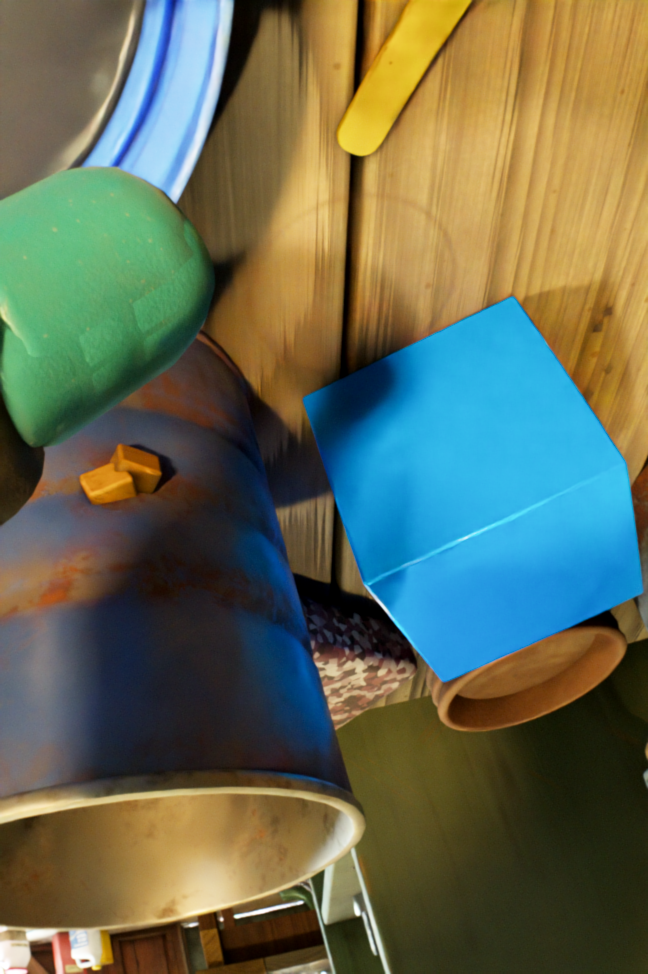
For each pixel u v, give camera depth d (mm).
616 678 517
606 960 391
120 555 151
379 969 821
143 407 185
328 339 239
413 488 215
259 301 222
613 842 440
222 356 227
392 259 221
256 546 177
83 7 148
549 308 250
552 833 445
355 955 831
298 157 192
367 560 208
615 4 177
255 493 194
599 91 195
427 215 213
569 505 201
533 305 248
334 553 340
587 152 209
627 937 400
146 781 120
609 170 215
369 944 841
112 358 76
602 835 443
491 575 217
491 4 171
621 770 472
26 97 158
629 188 222
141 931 4295
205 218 198
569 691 416
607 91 196
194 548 160
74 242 72
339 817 173
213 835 203
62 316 71
